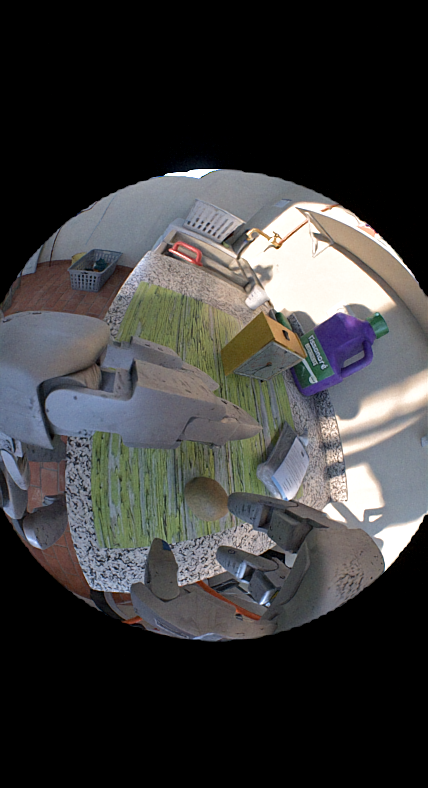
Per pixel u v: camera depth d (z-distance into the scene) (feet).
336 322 0.964
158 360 0.314
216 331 0.959
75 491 0.346
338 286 1.220
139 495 0.455
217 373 0.834
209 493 0.440
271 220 2.117
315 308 1.521
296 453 0.830
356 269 0.959
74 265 2.429
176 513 0.495
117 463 0.455
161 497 0.491
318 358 1.113
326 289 1.363
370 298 0.919
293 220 1.583
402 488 0.594
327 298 1.369
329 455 1.230
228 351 0.837
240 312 1.247
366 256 0.654
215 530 0.540
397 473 0.683
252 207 2.450
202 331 0.888
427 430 0.492
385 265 0.450
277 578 0.216
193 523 0.510
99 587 0.209
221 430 0.227
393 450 0.767
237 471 0.696
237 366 0.780
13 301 1.396
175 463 0.564
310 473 1.029
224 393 0.812
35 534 0.361
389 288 0.679
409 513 0.413
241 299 1.378
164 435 0.184
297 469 0.787
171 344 0.736
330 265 1.247
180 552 0.440
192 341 0.817
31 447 0.657
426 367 0.506
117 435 0.486
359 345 0.912
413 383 0.648
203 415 0.195
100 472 0.414
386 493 0.717
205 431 0.212
